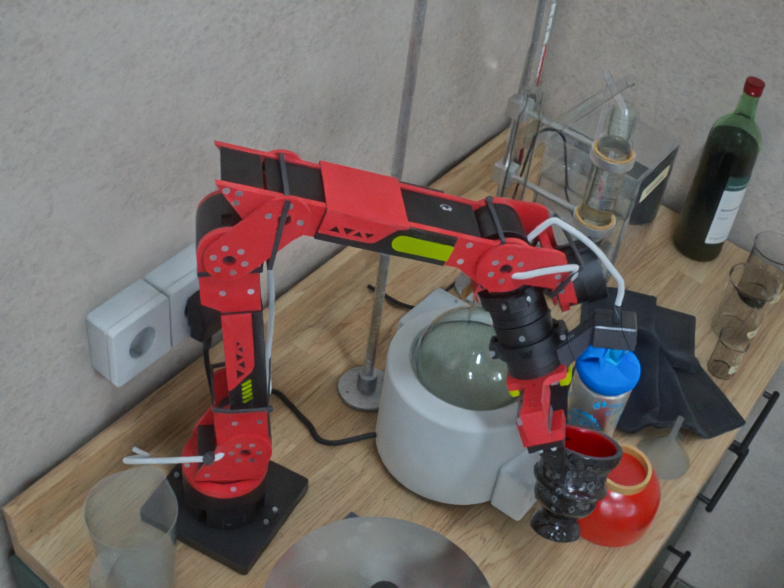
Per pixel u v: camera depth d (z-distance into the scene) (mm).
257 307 939
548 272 938
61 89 884
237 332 950
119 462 1206
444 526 1193
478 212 961
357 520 1064
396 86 1370
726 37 1490
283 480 1197
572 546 1188
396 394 1148
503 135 1696
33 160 899
